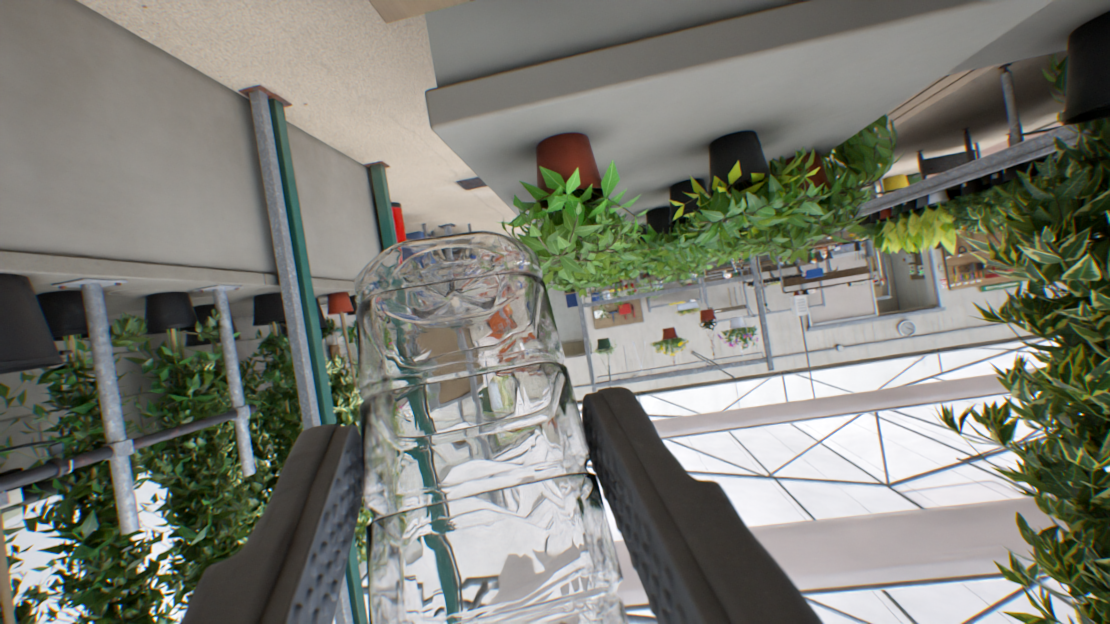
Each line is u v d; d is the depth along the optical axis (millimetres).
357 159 2892
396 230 3113
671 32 535
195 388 1727
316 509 79
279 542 72
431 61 1980
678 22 546
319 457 90
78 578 1421
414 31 1766
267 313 2155
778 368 9555
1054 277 773
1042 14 677
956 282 9080
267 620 61
